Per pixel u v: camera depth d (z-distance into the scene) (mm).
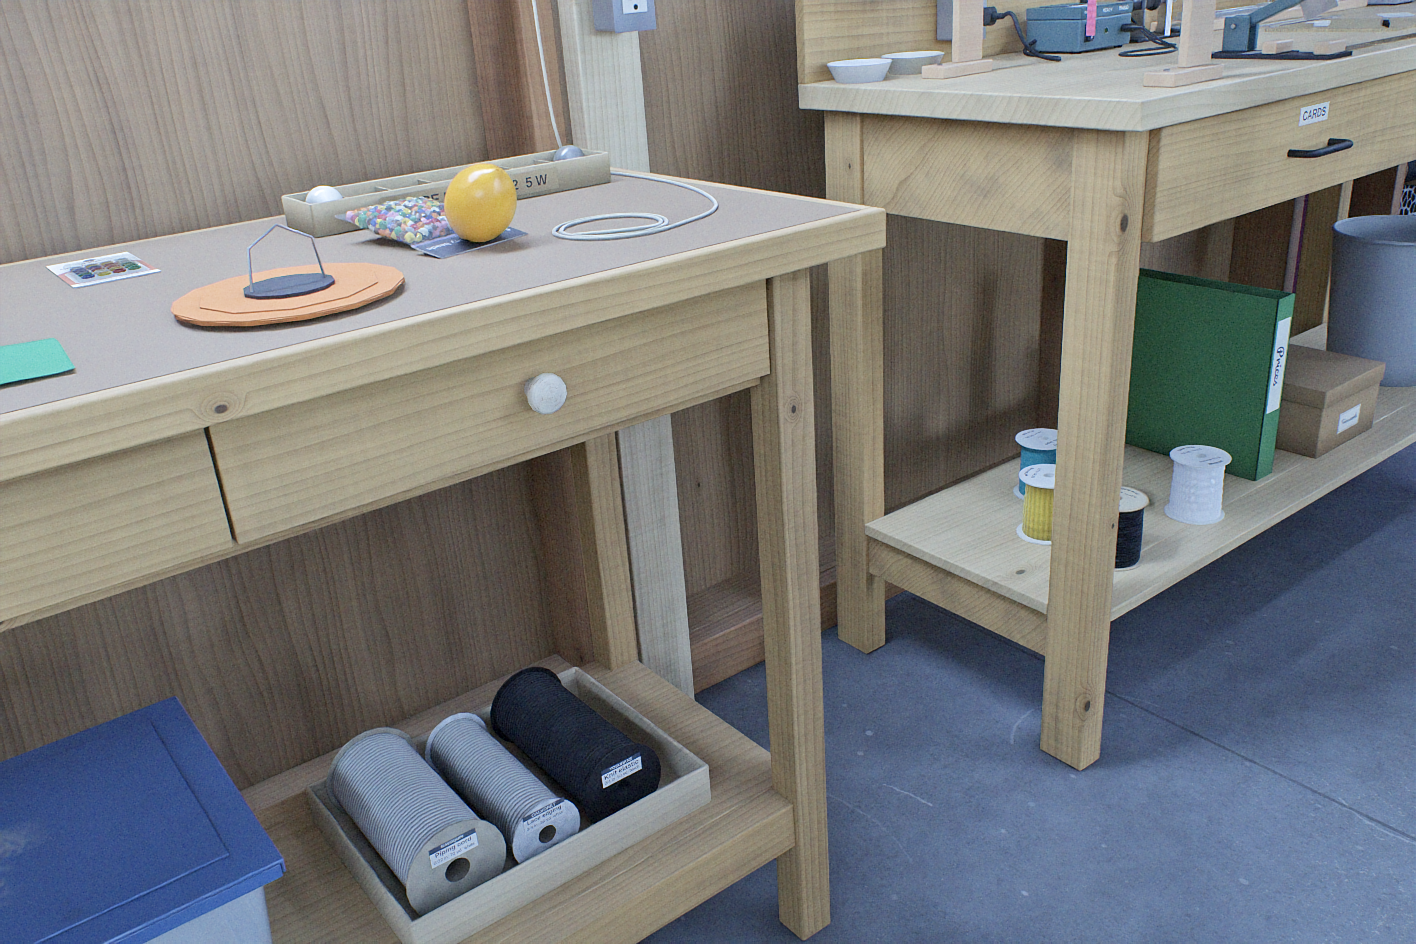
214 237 1157
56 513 763
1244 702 1760
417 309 847
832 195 1694
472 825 1165
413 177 1238
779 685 1267
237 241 1130
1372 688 1770
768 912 1437
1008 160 1442
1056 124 1340
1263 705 1750
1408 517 2262
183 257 1077
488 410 937
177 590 1458
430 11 1449
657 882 1216
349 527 1576
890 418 2179
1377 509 2301
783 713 1277
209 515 824
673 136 1716
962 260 2179
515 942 1154
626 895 1202
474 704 1735
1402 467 2467
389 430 889
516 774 1271
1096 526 1490
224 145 1348
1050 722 1657
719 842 1265
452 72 1487
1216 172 1402
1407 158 1694
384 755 1271
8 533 749
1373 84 1574
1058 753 1662
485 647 1766
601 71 1422
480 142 1536
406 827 1173
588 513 1506
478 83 1512
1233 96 1350
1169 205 1361
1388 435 2031
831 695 1849
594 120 1434
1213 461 1752
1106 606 1556
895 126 1571
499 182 989
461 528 1682
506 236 1052
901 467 2238
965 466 2358
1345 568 2101
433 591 1683
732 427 1946
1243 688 1792
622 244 1000
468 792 1292
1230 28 1590
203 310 853
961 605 1743
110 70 1258
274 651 1560
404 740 1329
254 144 1367
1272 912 1383
